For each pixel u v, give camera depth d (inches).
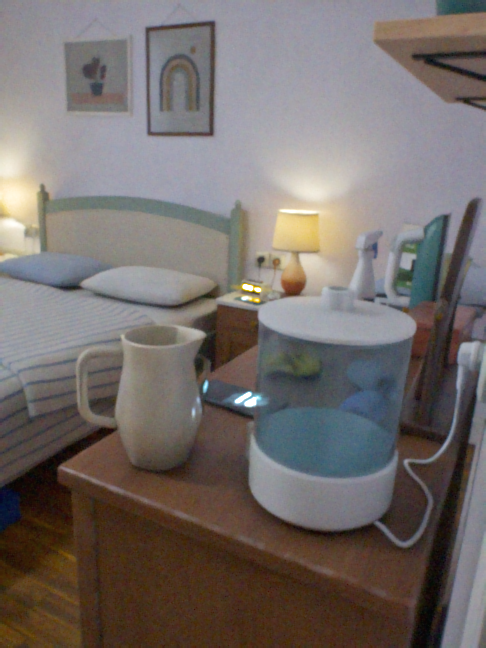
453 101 42.73
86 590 28.17
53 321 86.09
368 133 96.57
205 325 107.52
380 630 20.44
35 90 129.40
